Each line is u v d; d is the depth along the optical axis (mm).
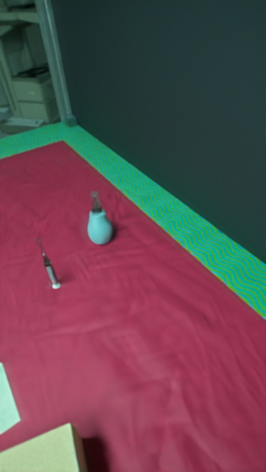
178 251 597
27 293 535
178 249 601
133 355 441
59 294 531
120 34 643
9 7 1917
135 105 713
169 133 644
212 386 404
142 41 591
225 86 467
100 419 380
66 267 578
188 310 494
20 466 281
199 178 622
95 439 364
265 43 384
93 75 833
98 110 902
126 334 467
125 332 469
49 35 913
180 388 404
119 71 709
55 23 900
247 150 483
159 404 390
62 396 403
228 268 559
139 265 574
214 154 553
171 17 501
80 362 437
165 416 379
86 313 499
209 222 658
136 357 438
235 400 389
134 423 375
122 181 804
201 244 610
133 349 448
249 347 442
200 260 577
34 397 403
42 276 564
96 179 817
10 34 2057
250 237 565
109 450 355
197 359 432
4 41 2012
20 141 1027
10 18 1742
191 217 677
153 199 736
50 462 282
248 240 574
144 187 778
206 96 509
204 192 627
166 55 550
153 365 428
